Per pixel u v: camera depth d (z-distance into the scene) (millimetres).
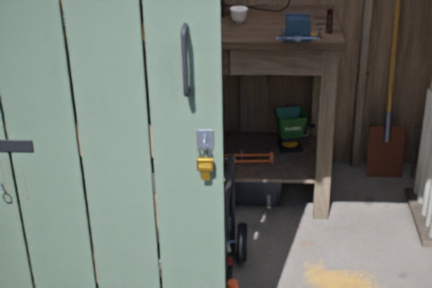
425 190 3123
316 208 3192
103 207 1827
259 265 2914
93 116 1701
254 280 2825
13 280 1969
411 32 3353
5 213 1860
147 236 1861
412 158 3502
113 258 1905
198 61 1613
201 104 1664
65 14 1583
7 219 1869
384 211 3266
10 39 1621
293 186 3489
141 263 1906
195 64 1617
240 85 3487
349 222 3189
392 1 3289
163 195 1795
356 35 3380
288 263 2922
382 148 3499
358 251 2988
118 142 1731
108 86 1660
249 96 3577
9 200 1839
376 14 3324
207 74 1626
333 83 2894
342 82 3502
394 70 3349
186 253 1878
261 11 3184
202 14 1558
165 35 1589
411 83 3476
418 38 3364
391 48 3320
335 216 3236
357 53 3423
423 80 3464
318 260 2936
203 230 1838
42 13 1585
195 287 1932
